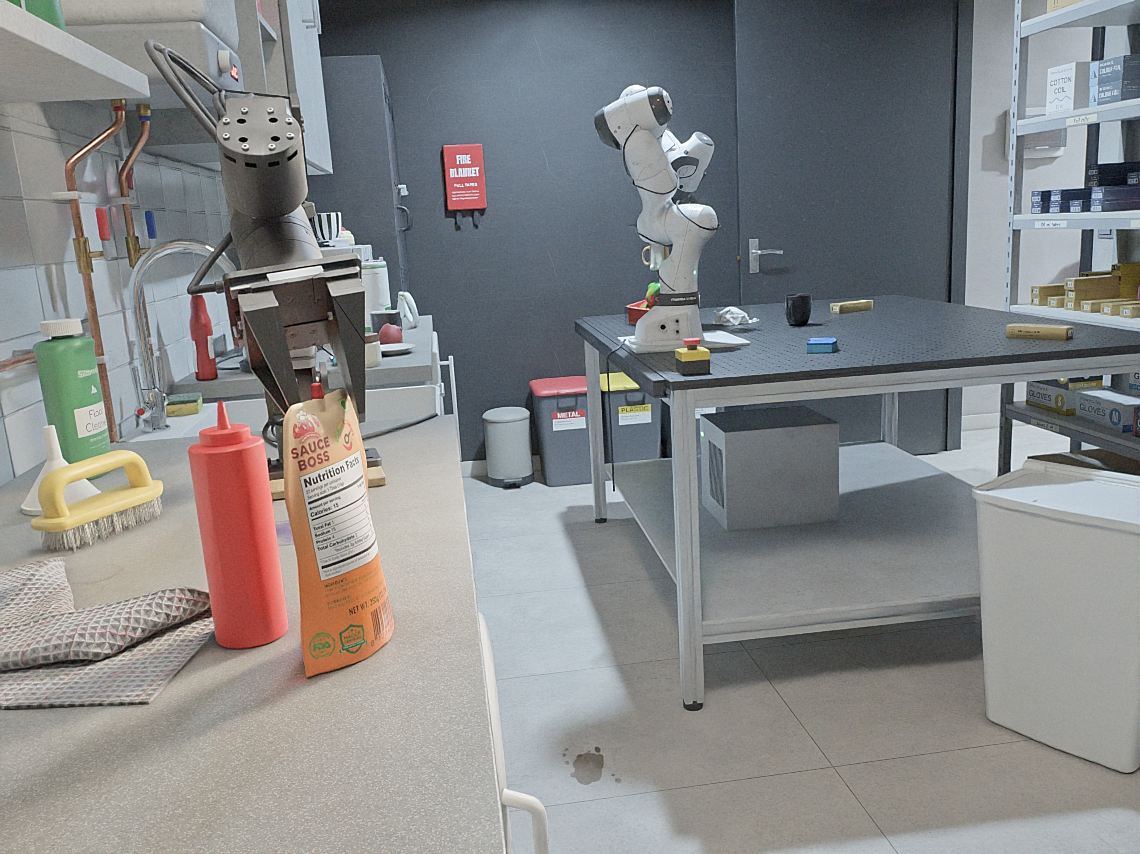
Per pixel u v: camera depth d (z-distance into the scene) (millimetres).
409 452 1351
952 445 4645
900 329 2810
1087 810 1891
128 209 1877
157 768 573
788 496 2953
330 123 3368
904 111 4238
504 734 2305
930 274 4406
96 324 1644
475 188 4391
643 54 4414
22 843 508
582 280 4588
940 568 2554
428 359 2307
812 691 2421
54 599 808
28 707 657
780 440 2912
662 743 2224
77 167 1715
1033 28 2963
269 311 680
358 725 609
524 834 1923
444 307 4522
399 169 4366
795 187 4256
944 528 2861
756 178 4230
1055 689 2065
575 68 4384
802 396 2224
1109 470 3061
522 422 4432
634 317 3310
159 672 696
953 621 2772
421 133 4348
